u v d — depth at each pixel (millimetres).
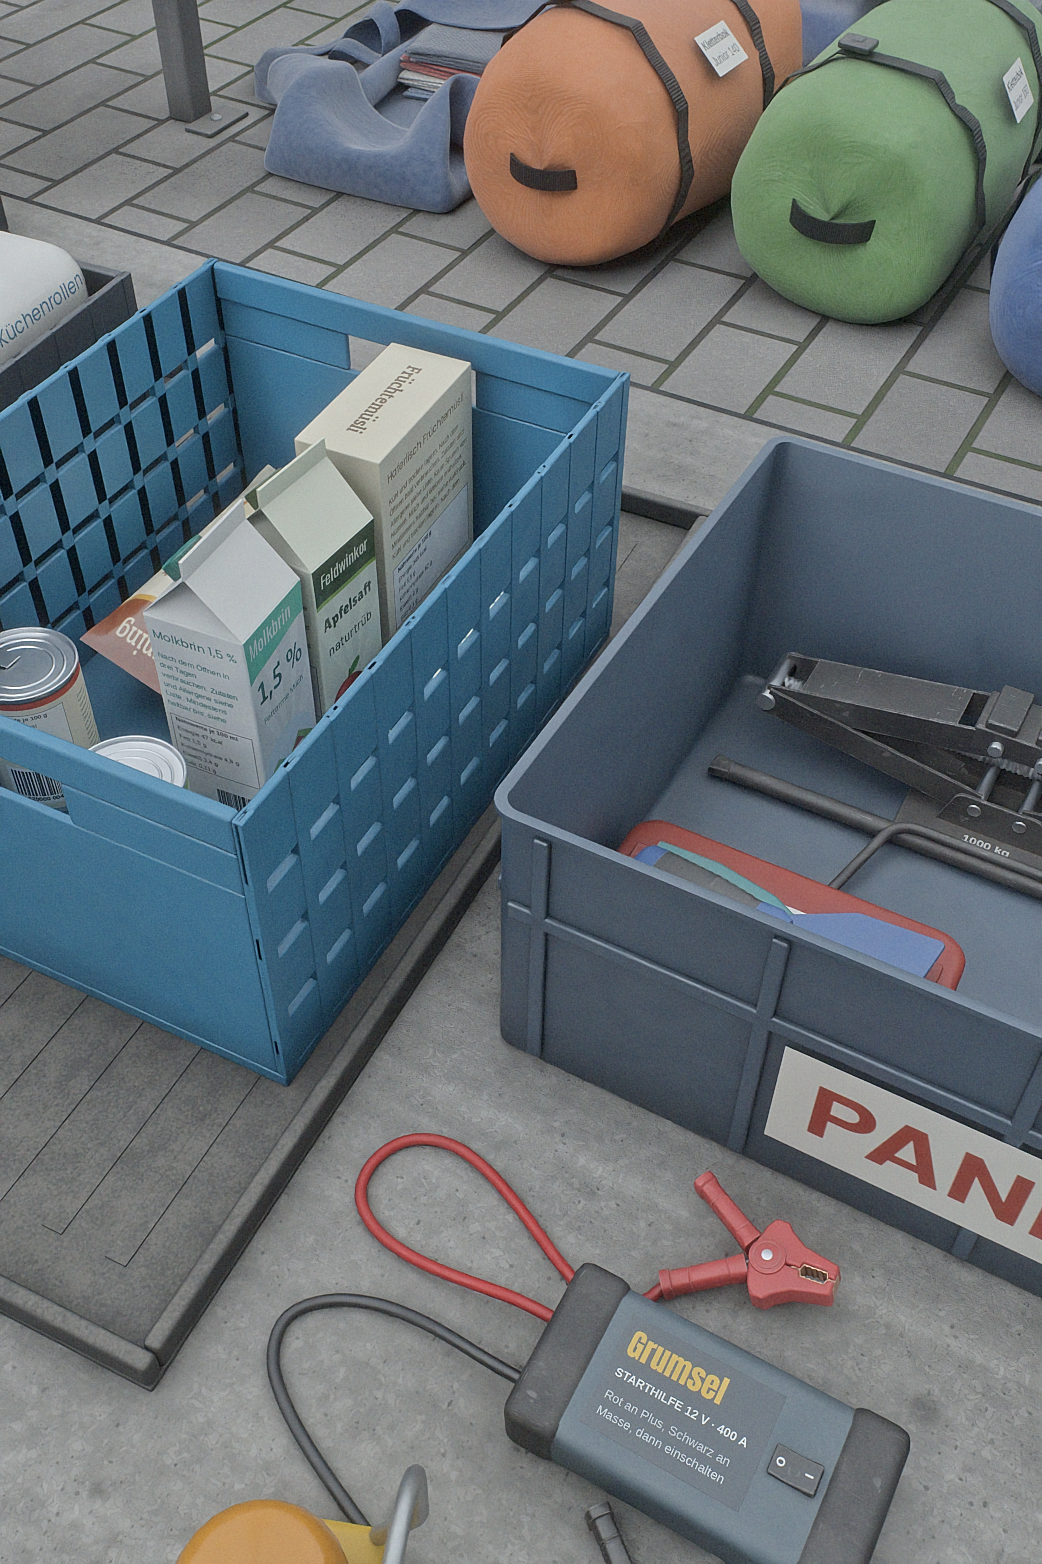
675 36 1528
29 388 1062
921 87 1434
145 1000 927
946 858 1041
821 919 917
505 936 865
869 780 1106
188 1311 800
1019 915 1019
